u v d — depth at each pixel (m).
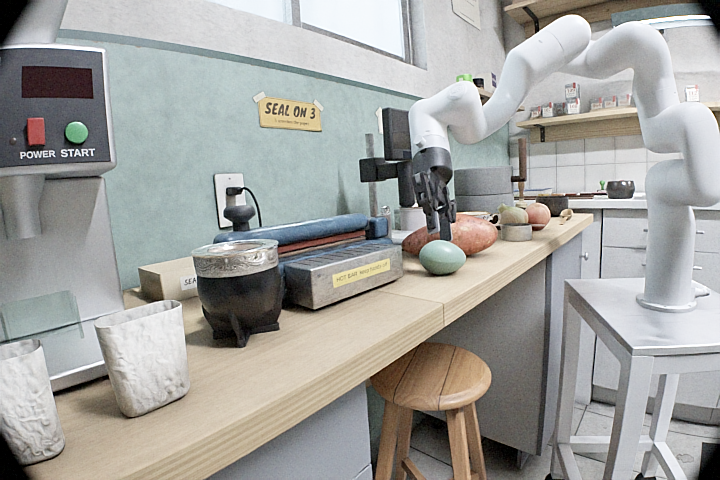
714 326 0.577
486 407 1.235
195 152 0.749
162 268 0.635
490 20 1.853
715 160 0.558
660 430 0.923
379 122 1.193
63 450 0.209
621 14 1.288
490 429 1.235
